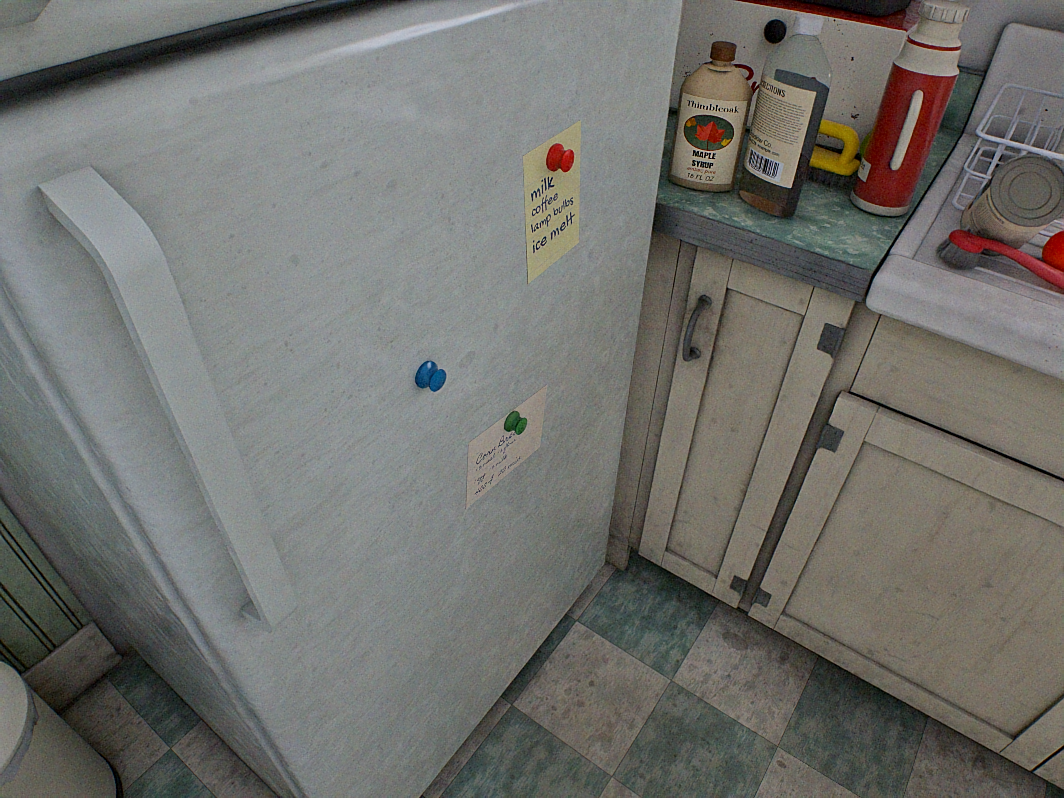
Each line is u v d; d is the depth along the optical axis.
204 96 0.359
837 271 0.840
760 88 0.866
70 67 0.358
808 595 1.230
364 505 0.634
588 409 1.000
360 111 0.447
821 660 1.406
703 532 1.309
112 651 1.342
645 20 0.693
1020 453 0.869
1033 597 0.954
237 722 0.816
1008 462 0.876
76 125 0.314
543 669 1.387
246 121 0.384
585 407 0.987
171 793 1.188
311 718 0.709
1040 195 0.755
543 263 0.723
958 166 1.059
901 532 1.035
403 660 0.834
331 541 0.614
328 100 0.423
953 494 0.947
